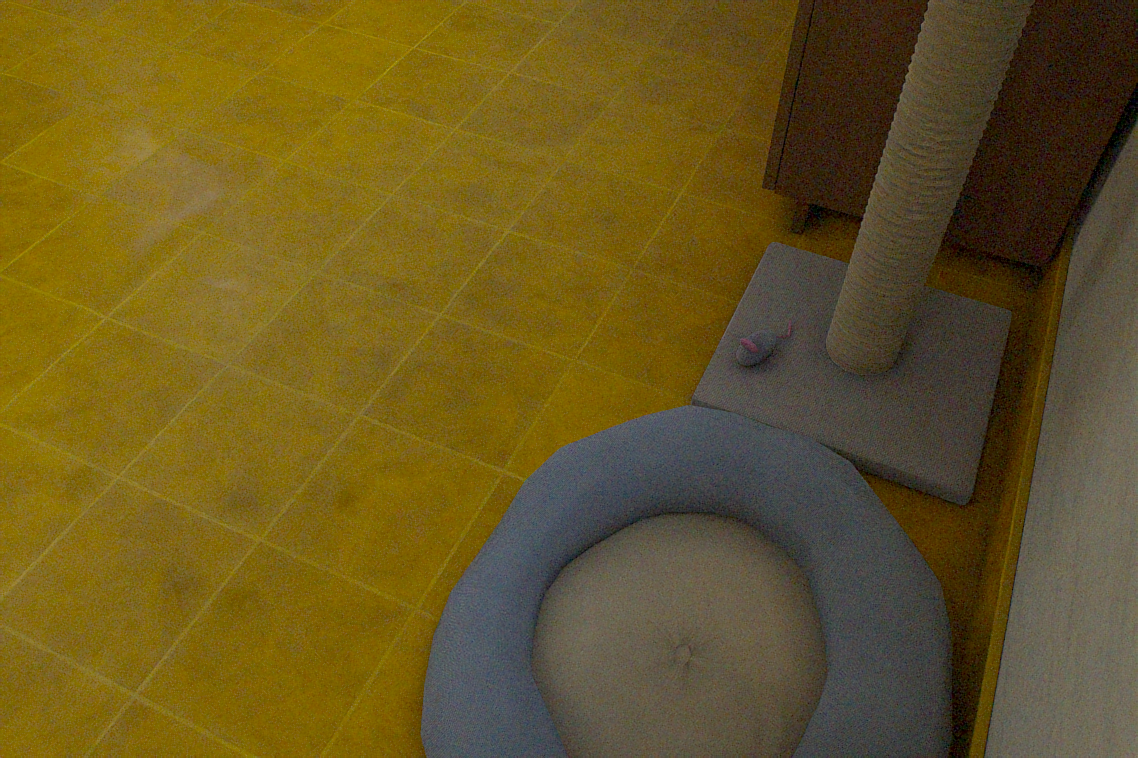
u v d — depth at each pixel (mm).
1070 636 711
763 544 1031
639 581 1000
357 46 1808
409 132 1621
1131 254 941
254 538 1082
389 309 1333
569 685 919
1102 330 950
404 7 1912
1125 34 1085
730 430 1032
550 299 1352
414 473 1146
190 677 971
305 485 1132
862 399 1198
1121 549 666
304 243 1425
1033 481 1021
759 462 1018
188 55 1777
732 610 981
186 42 1808
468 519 1103
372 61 1772
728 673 936
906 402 1195
